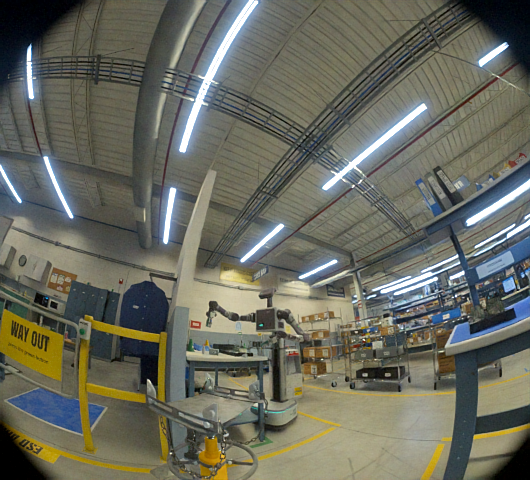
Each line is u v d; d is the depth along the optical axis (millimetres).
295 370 2662
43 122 1250
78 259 3365
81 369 590
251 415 1251
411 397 1337
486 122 1500
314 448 881
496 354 185
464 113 1684
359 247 7213
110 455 378
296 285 7418
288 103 2520
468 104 1450
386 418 1088
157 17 766
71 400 707
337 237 6469
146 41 1089
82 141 2295
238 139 3162
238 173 4013
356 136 3019
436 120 2105
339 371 3922
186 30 740
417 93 1810
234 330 5290
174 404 430
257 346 4545
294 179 3566
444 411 739
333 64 1762
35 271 2179
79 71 931
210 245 6067
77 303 2743
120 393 684
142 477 329
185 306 1149
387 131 1976
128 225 4654
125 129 2485
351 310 8820
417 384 1649
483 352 225
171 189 3047
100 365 2253
